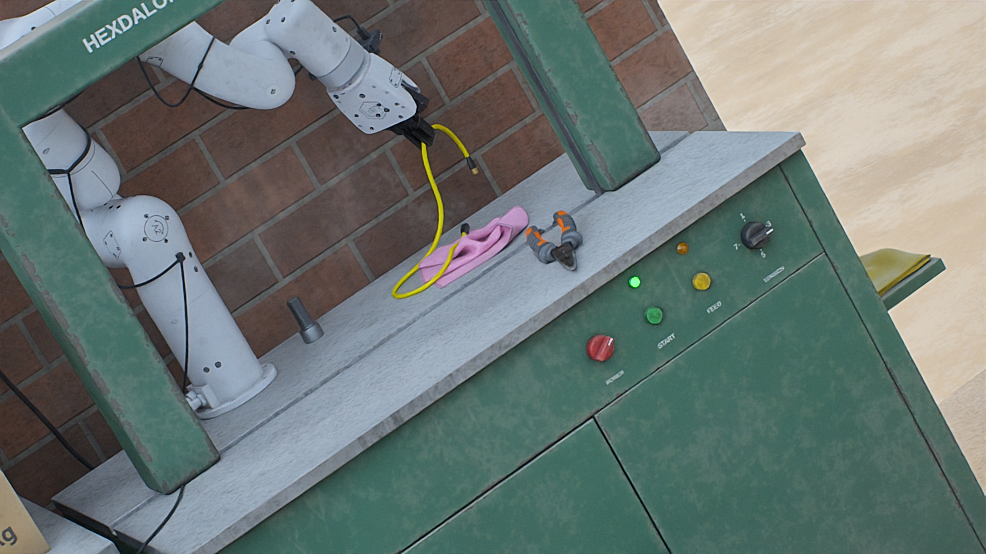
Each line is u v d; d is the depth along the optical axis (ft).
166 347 13.738
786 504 12.452
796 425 12.451
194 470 12.261
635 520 12.177
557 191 13.511
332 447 11.652
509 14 12.777
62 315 12.007
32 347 13.488
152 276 12.838
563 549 12.055
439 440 11.816
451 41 14.220
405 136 13.575
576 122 12.870
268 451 12.075
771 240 12.360
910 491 12.687
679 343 12.215
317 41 13.080
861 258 13.819
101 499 12.746
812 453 12.488
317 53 13.108
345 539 11.680
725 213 12.269
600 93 12.901
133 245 12.770
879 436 12.612
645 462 12.181
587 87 12.875
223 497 11.806
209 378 12.984
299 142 13.943
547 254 12.409
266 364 13.246
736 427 12.340
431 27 14.176
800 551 12.489
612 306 12.086
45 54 11.926
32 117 11.920
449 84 14.227
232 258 13.842
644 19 14.617
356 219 14.075
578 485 12.067
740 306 12.318
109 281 12.078
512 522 11.960
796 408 12.447
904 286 13.344
